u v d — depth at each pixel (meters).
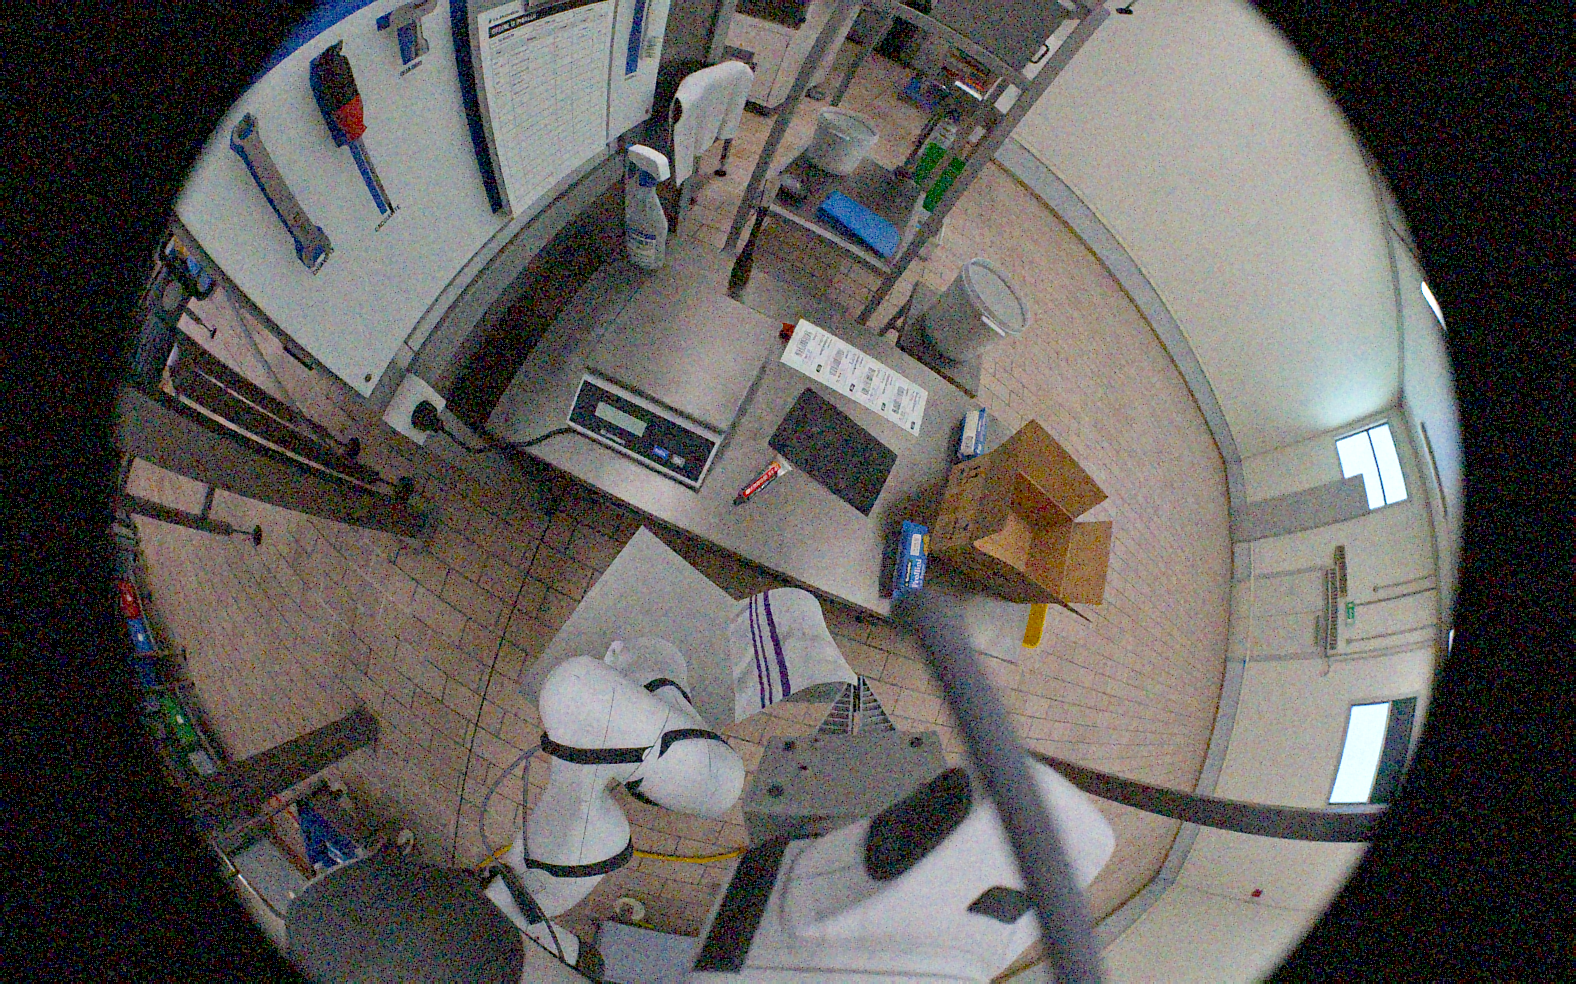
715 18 0.352
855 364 0.755
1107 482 2.267
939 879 0.052
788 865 0.076
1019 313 1.036
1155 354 3.549
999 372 2.021
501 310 0.485
